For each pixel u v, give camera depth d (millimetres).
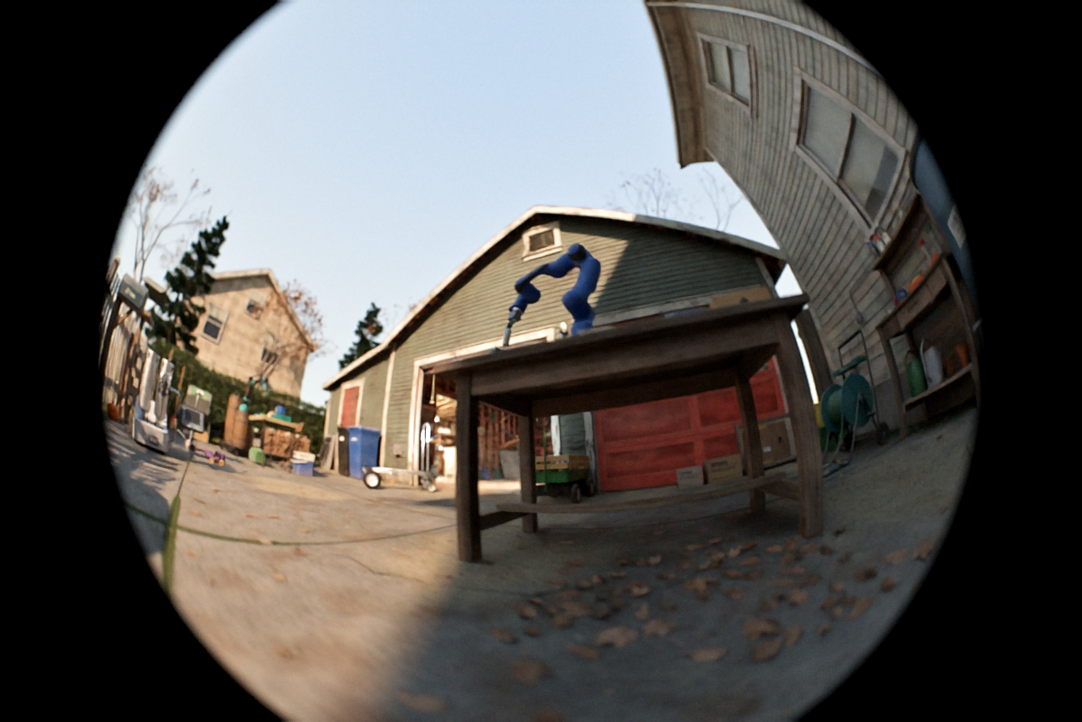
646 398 1383
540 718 129
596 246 4151
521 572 755
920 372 458
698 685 135
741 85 1683
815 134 1070
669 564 669
